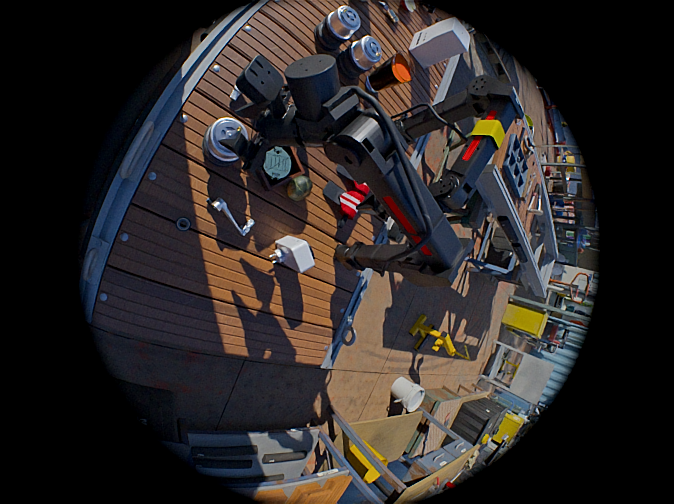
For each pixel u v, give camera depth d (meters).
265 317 0.657
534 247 2.521
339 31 0.529
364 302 1.742
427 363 2.514
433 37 0.682
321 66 0.233
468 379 3.490
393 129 0.257
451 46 0.687
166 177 0.463
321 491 0.991
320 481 1.115
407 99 0.818
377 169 0.268
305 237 0.684
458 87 1.969
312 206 0.679
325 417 1.742
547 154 4.181
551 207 4.102
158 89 0.817
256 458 1.281
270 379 1.394
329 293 0.774
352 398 1.881
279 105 0.295
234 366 1.245
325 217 0.711
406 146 0.281
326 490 1.009
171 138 0.452
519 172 1.174
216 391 1.205
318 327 0.776
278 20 0.513
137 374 0.955
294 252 0.538
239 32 0.472
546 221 2.014
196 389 1.138
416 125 0.606
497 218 1.362
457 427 2.621
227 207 0.549
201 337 0.563
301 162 0.646
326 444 1.458
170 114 0.439
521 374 3.296
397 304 1.978
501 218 1.343
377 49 0.569
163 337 0.510
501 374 4.884
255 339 0.653
